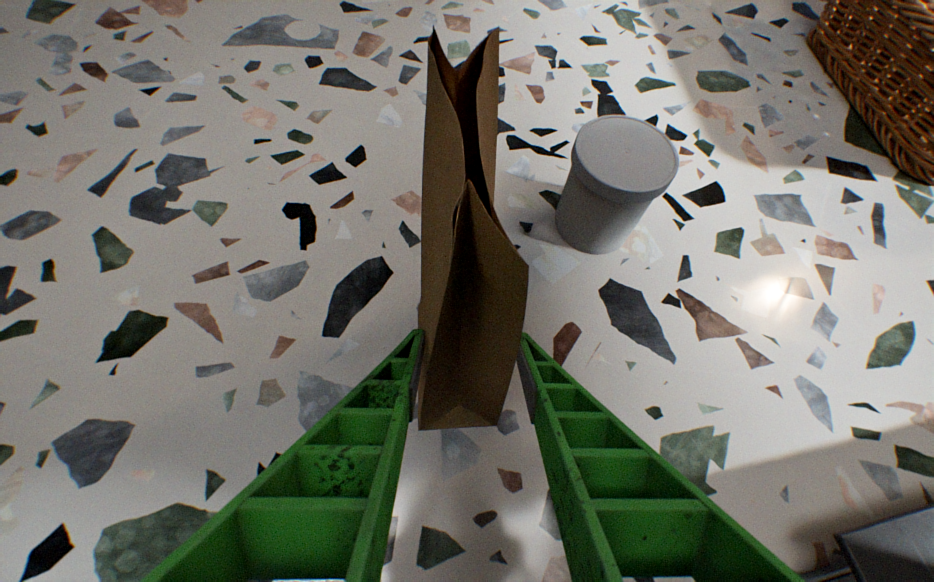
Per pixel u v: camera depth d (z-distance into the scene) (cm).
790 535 26.5
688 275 35.0
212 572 7.3
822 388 31.2
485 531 25.4
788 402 30.5
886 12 41.1
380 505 8.0
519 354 15.7
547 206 37.3
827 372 31.8
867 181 41.6
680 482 8.9
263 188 36.1
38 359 28.2
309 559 8.1
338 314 31.2
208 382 28.3
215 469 25.9
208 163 37.0
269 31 46.0
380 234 34.8
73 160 36.1
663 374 30.8
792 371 31.6
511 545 25.2
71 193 34.5
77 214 33.6
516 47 47.7
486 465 27.1
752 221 38.2
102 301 30.4
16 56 41.5
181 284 31.5
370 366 29.6
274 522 7.8
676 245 36.3
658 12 53.1
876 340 33.4
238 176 36.5
